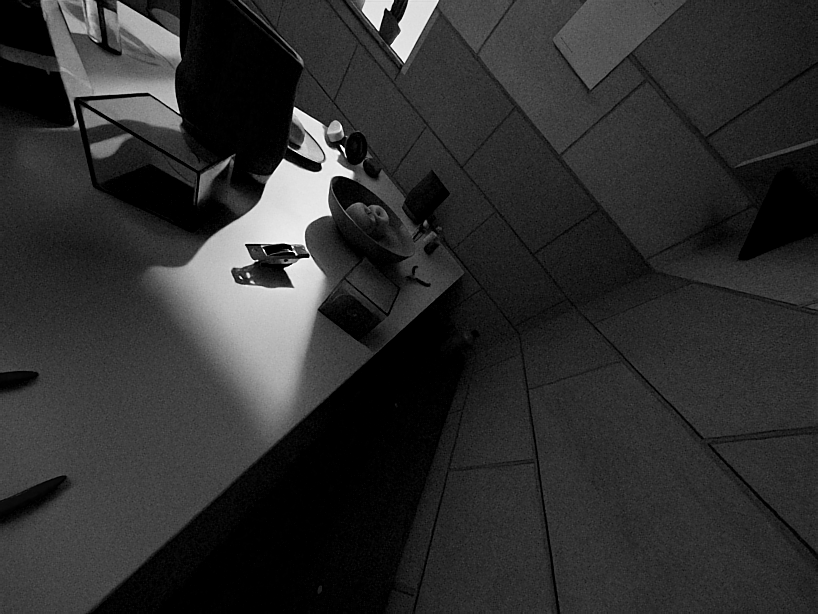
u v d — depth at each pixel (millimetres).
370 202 525
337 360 271
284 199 380
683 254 702
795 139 548
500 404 686
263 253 253
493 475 491
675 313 537
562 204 798
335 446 483
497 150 832
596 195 749
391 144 1005
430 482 601
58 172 185
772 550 216
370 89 966
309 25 993
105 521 116
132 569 114
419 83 874
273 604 310
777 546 216
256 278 258
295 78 260
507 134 802
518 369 785
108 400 138
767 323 387
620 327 623
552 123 738
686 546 250
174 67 374
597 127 694
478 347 1153
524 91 743
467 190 925
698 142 616
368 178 798
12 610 92
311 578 349
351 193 487
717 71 565
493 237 940
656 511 287
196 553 541
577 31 644
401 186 1050
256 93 253
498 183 866
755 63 538
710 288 531
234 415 176
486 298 1044
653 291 660
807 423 267
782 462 255
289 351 236
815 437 255
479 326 1110
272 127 285
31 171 173
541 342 838
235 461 162
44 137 192
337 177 422
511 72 742
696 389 373
